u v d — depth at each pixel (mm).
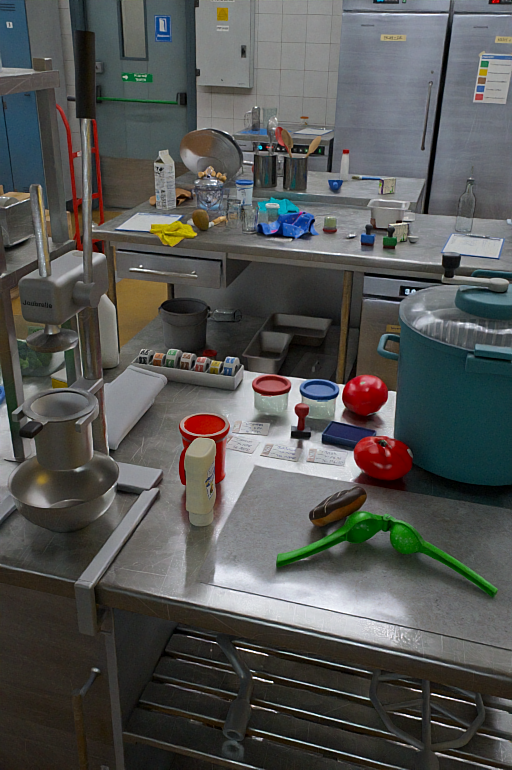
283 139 3611
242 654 1462
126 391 1580
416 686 1412
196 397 1683
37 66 1322
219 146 3700
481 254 2925
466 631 1053
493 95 4967
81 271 1129
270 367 3277
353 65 5125
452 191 5295
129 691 1313
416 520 1283
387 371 3090
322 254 2933
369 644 1031
